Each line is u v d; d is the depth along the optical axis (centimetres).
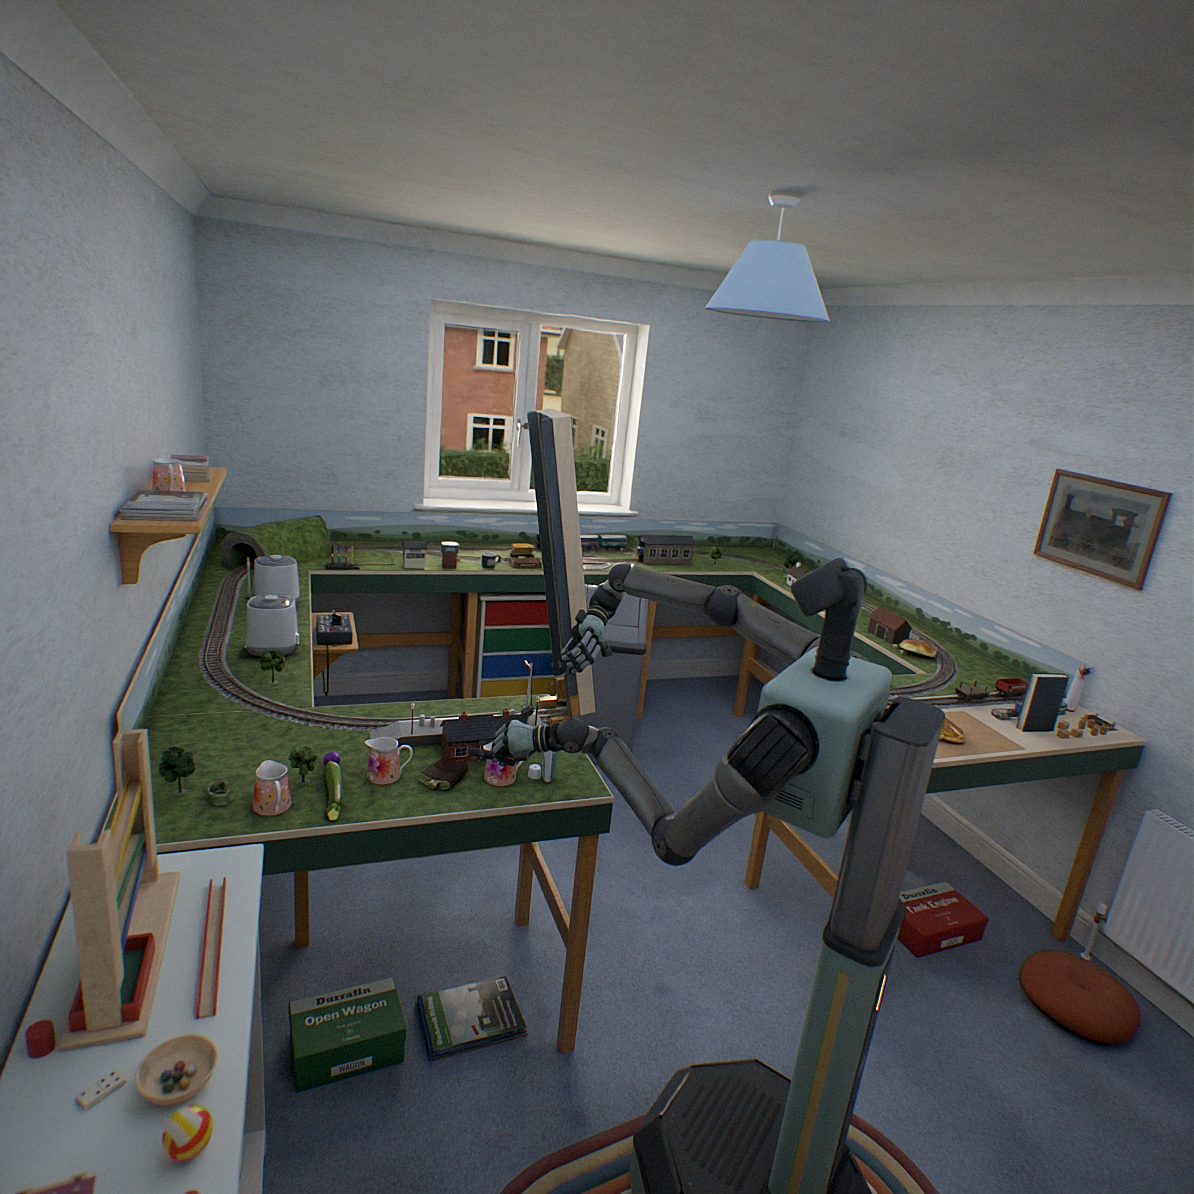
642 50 116.7
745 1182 175.5
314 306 372.8
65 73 148.3
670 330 435.5
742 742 135.4
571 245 377.4
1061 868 313.6
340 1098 212.8
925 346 379.4
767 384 466.0
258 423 380.3
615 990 258.4
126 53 147.6
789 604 407.7
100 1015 123.1
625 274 416.2
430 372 415.5
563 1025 230.3
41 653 140.9
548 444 212.4
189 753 186.0
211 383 368.3
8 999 123.8
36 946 136.8
